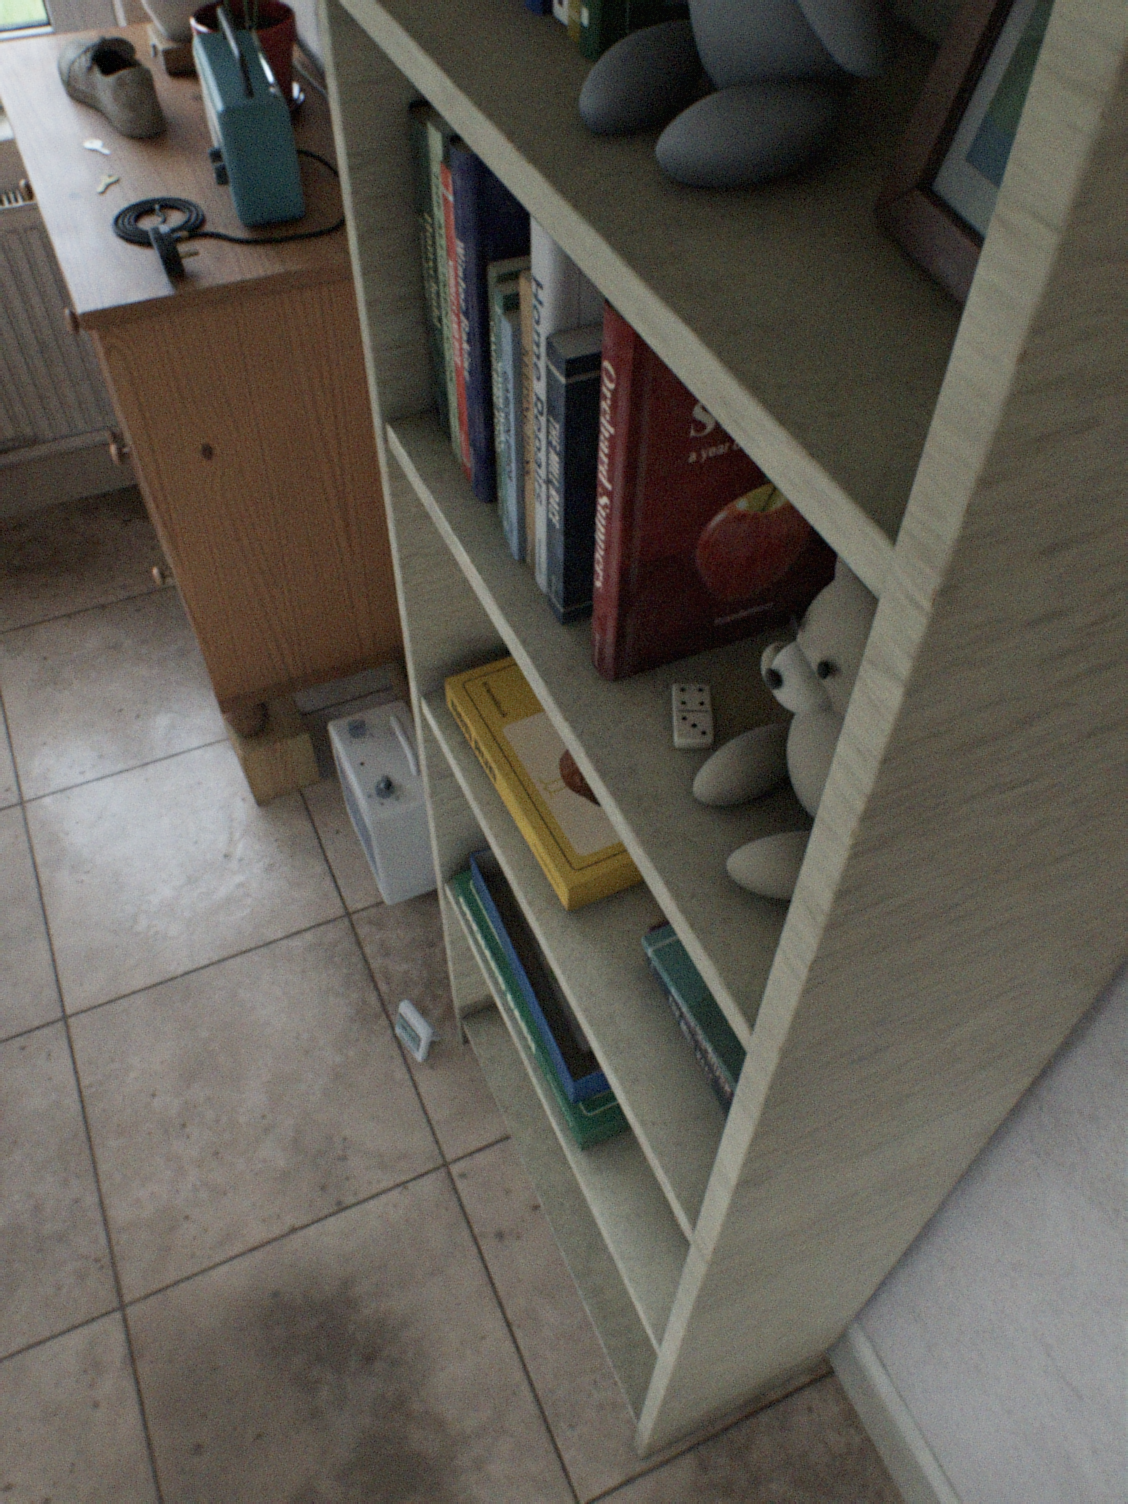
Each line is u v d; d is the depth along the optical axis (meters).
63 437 2.399
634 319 0.456
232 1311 1.529
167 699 2.213
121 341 1.385
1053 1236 0.933
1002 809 0.456
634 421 0.597
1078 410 0.294
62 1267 1.560
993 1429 1.150
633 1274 1.141
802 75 0.484
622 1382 1.402
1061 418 0.293
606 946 0.987
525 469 0.756
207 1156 1.659
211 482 1.573
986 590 0.336
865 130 0.530
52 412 2.350
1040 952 0.615
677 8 0.571
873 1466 1.429
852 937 0.485
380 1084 1.731
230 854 1.989
